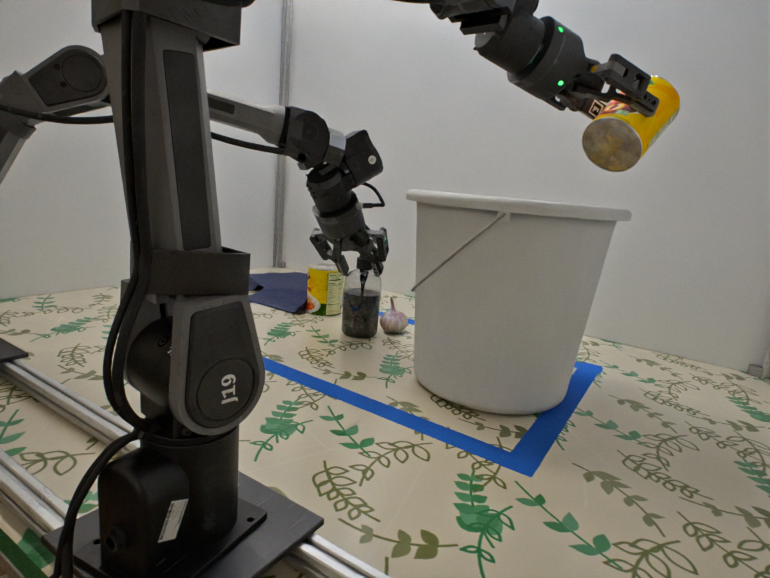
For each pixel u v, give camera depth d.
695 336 0.948
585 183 1.016
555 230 0.555
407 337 0.931
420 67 1.180
